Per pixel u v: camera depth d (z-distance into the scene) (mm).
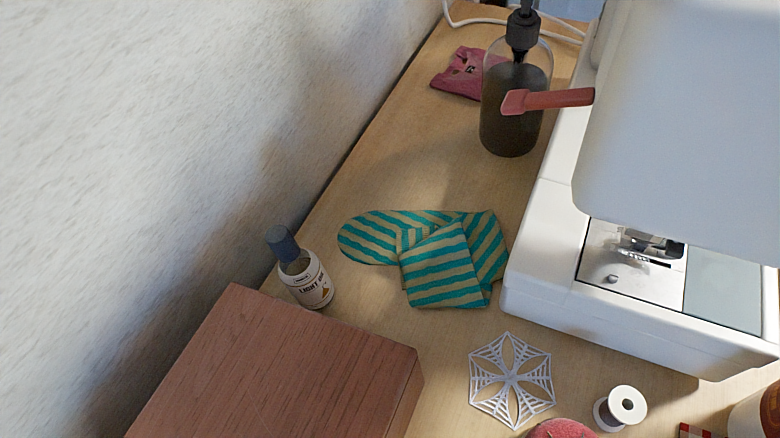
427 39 647
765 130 151
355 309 382
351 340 278
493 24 619
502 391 338
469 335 365
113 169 249
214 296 365
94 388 279
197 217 321
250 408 256
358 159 481
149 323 307
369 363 269
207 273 349
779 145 154
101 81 228
